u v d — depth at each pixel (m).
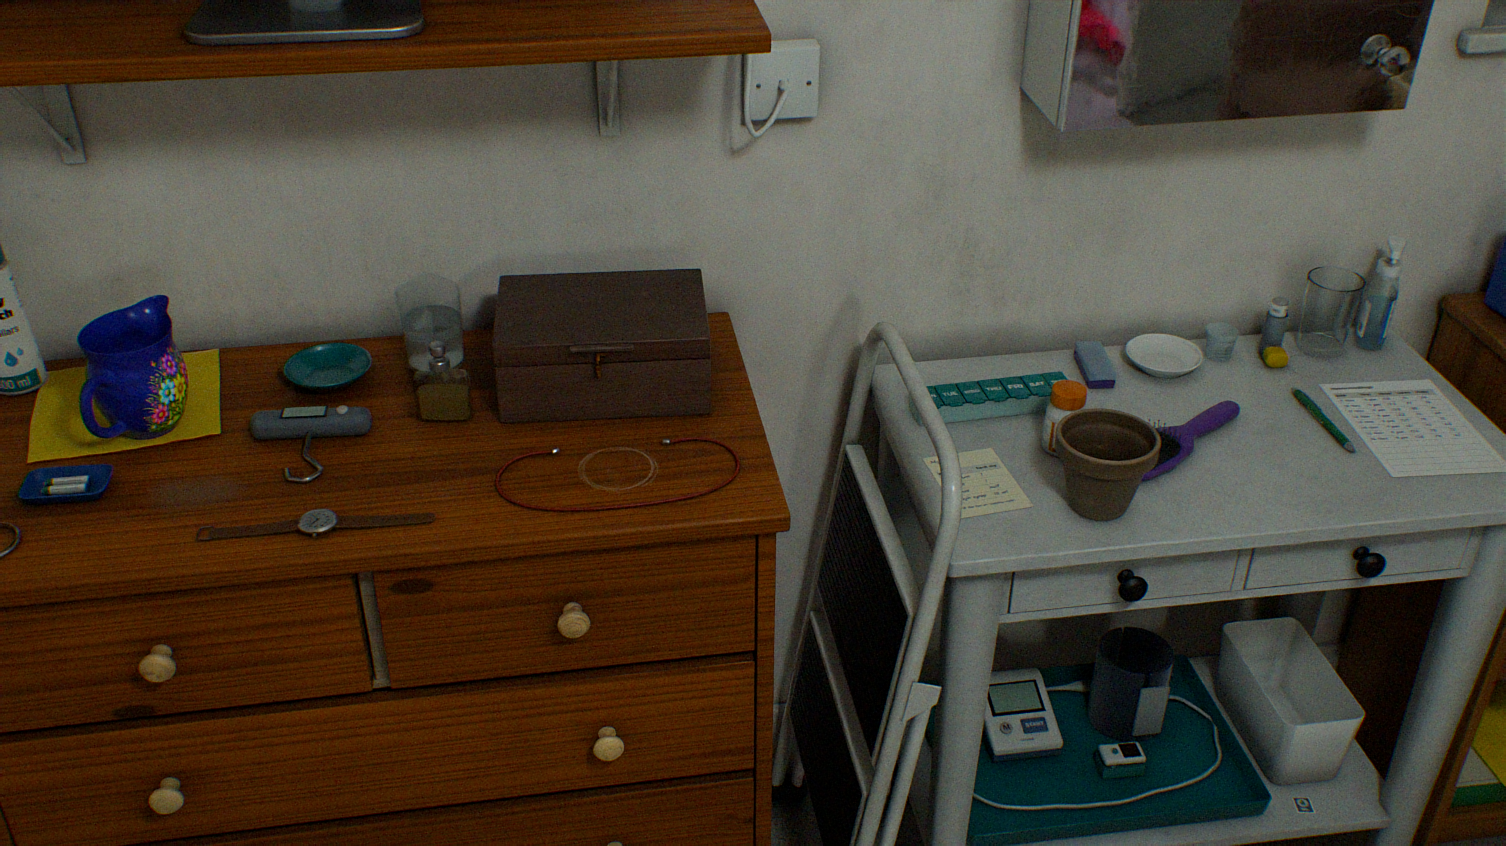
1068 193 1.903
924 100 1.801
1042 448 1.806
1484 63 1.898
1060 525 1.675
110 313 1.615
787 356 1.968
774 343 1.954
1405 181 1.975
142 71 1.383
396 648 1.558
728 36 1.453
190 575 1.444
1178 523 1.680
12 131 1.649
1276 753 2.060
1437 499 1.722
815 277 1.910
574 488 1.560
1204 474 1.761
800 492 2.095
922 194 1.869
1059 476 1.756
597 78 1.711
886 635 1.747
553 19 1.483
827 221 1.869
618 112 1.737
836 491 1.988
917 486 1.737
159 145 1.682
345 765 1.635
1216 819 2.033
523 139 1.746
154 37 1.427
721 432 1.651
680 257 1.863
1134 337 2.042
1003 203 1.895
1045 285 1.973
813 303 1.930
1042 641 2.332
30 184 1.684
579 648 1.598
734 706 1.682
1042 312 1.995
